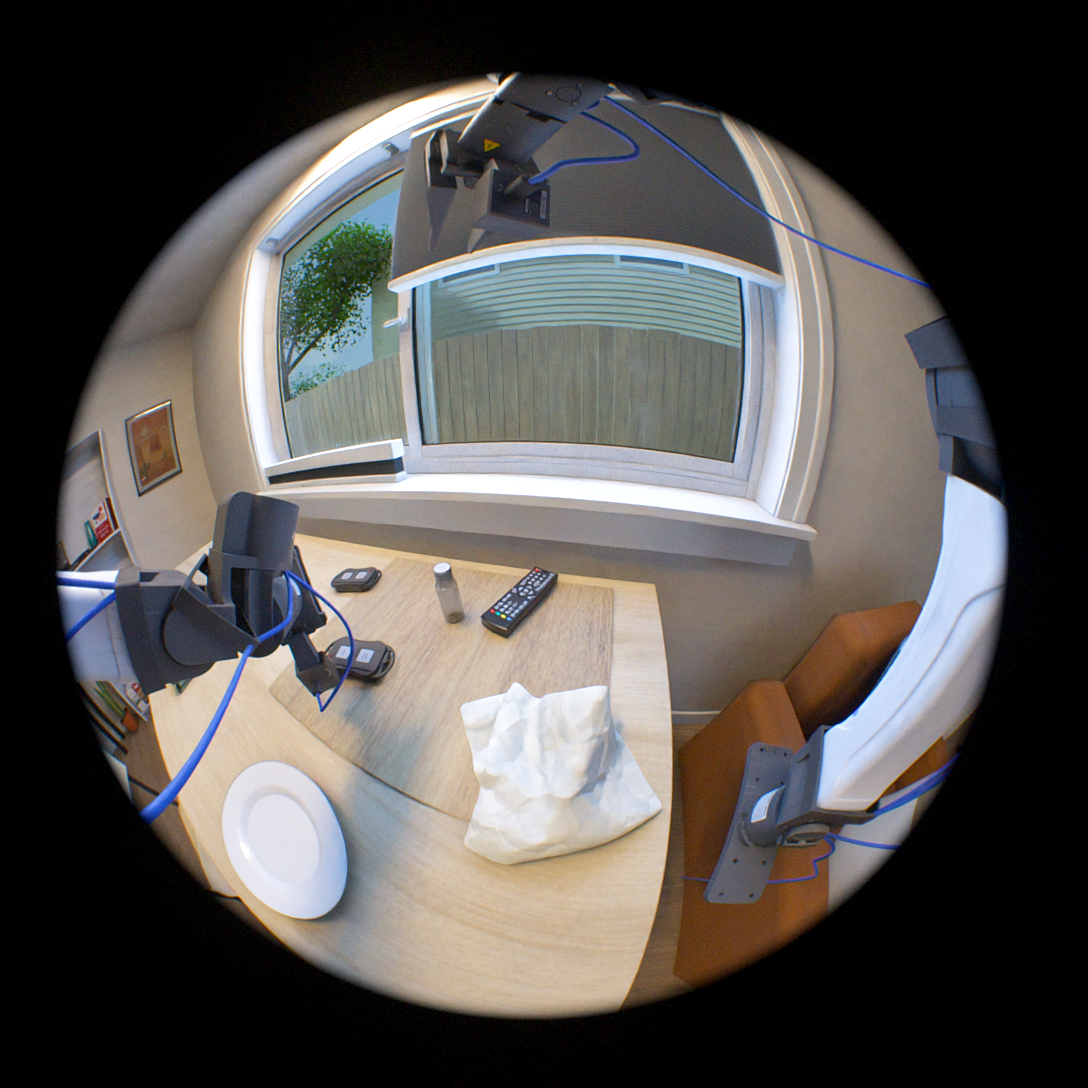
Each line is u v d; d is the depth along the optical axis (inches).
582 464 22.02
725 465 18.66
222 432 28.49
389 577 20.23
